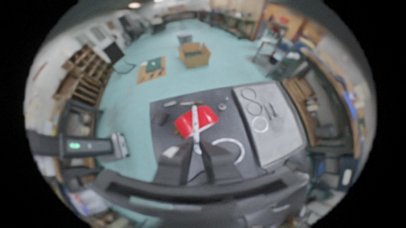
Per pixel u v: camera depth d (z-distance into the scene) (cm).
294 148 20.9
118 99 140.6
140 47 238.1
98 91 141.0
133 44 276.2
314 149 57.5
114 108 132.9
